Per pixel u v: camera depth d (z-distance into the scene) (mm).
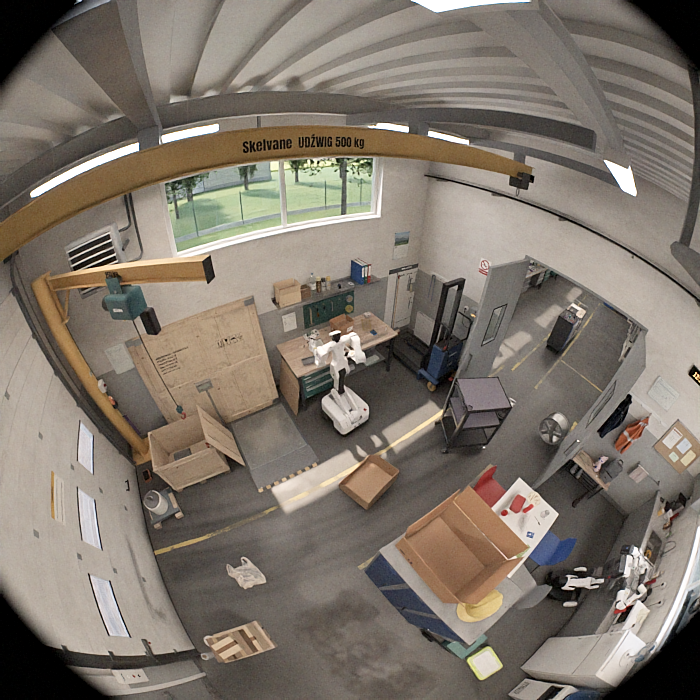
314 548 2694
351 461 3713
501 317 3656
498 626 1665
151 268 1537
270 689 1034
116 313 1669
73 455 1664
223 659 1055
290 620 1900
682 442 1545
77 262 1627
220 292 3319
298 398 4155
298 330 4423
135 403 3246
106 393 2857
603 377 4949
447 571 1189
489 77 866
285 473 3492
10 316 1084
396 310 5534
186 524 2674
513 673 984
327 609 2062
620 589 894
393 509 3142
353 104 1873
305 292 3851
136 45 156
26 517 566
